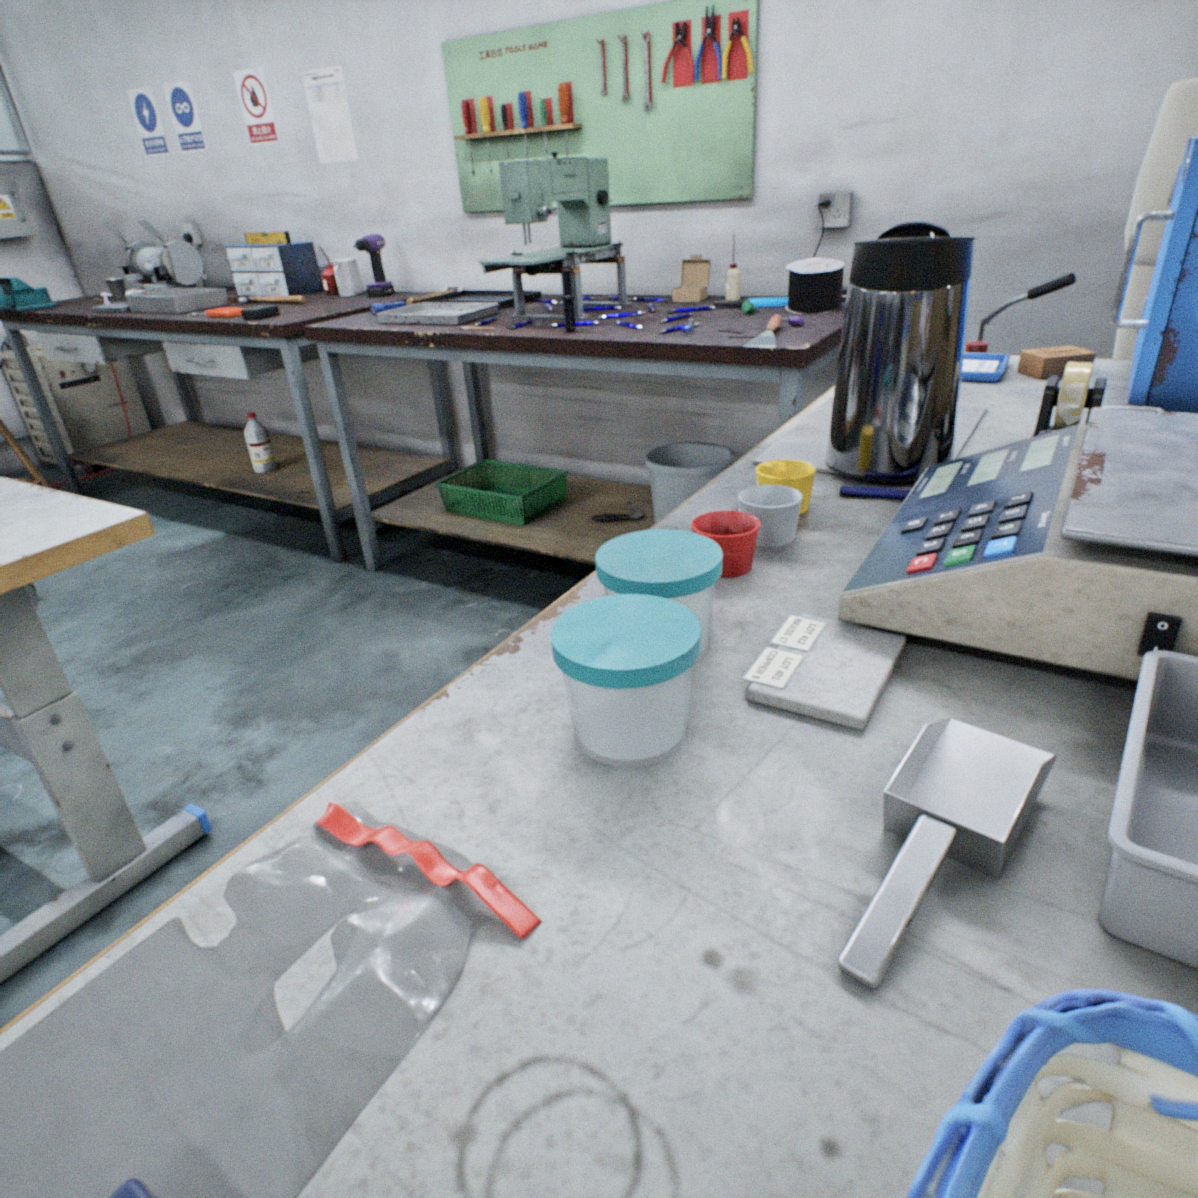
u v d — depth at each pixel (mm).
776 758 467
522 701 534
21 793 1903
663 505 2388
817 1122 290
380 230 3143
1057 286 1673
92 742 1482
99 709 2200
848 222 2261
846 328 818
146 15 3284
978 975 337
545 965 353
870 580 564
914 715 495
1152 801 415
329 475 3263
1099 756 452
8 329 3453
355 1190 280
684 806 436
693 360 1875
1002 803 409
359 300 3003
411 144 2905
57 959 1475
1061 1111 210
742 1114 293
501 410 3220
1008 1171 195
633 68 2384
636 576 526
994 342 2222
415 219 3036
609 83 2437
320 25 2888
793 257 2396
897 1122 288
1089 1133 210
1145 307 1185
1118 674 490
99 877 1546
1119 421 649
